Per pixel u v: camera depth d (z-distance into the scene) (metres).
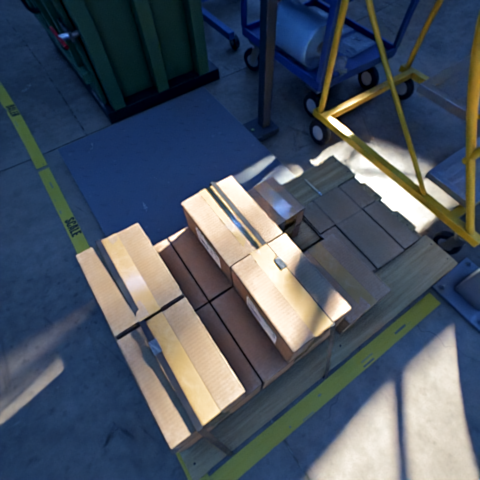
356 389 0.981
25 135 1.563
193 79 1.685
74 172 1.349
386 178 1.403
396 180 1.213
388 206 1.198
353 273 0.916
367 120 1.593
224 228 0.795
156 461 0.894
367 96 1.440
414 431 0.924
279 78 1.774
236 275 0.729
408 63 1.527
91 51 1.313
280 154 1.484
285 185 1.235
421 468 0.885
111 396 0.978
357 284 0.899
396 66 1.822
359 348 1.042
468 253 1.212
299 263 0.733
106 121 1.609
